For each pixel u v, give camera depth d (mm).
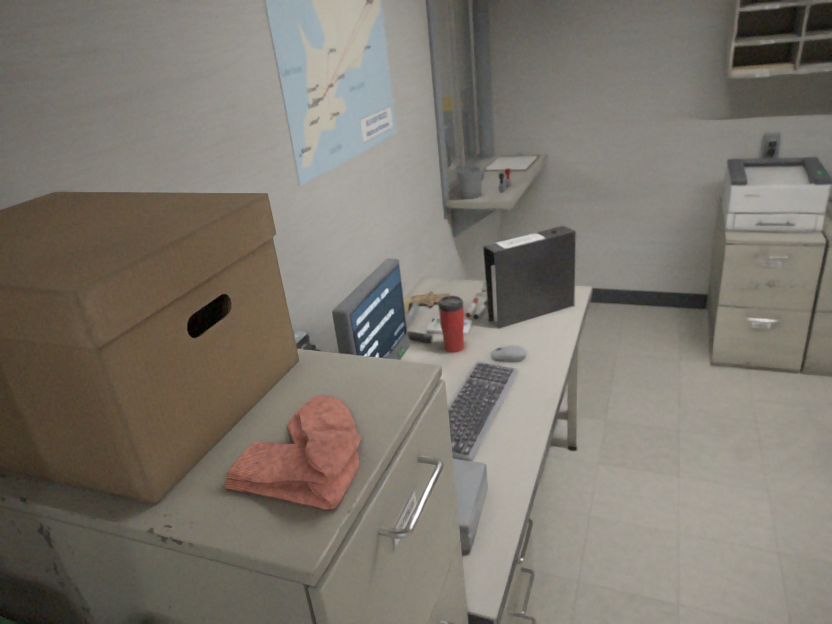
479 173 2797
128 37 1153
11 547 781
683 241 3558
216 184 1401
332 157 1870
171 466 704
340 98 1890
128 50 1155
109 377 616
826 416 2721
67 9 1037
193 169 1330
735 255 2860
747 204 2851
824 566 2060
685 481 2457
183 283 695
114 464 680
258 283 831
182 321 704
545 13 3292
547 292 2185
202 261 721
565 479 2533
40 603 825
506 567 1261
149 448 671
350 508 651
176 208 804
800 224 2808
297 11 1647
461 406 1732
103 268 623
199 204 811
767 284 2868
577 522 2325
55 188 1037
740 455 2557
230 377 789
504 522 1368
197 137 1335
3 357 662
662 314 3683
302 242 1751
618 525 2293
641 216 3578
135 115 1179
